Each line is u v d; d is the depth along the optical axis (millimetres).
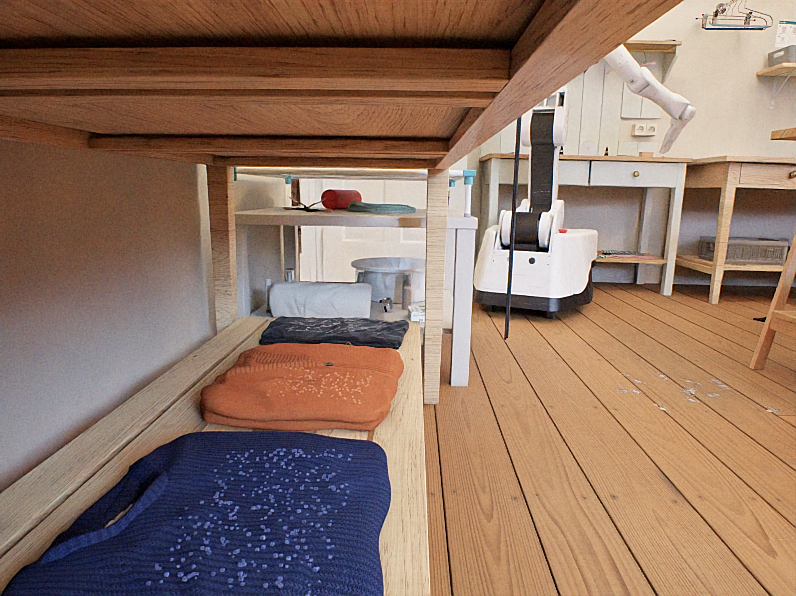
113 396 947
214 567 405
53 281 779
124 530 455
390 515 538
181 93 315
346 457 586
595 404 1383
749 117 3139
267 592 385
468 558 788
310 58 259
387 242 3068
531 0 206
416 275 1805
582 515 899
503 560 785
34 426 743
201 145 737
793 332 1547
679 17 3040
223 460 572
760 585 738
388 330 1173
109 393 934
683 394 1461
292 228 2083
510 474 1030
